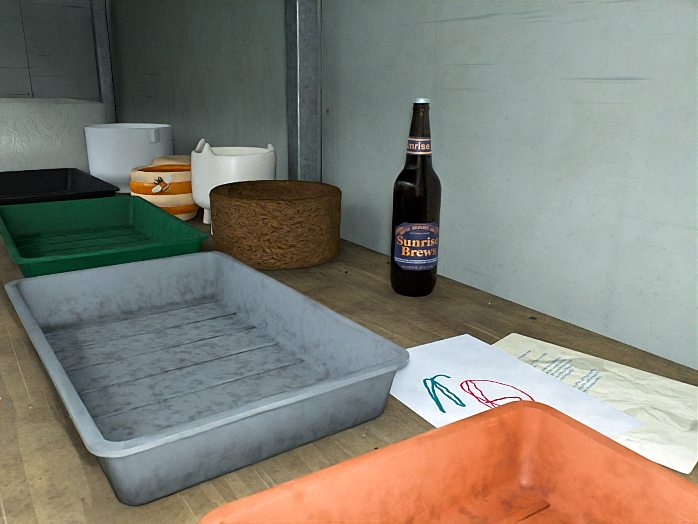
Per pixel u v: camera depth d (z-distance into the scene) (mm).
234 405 500
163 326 656
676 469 427
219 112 1481
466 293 786
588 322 706
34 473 415
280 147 1254
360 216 1054
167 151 1474
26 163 1539
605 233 670
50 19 2073
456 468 373
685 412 503
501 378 555
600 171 664
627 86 624
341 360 540
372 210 1023
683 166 590
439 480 367
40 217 1042
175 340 624
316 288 798
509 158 765
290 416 425
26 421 478
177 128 1743
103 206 1095
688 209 592
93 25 2082
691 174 585
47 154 1561
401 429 474
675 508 324
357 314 710
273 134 1270
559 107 694
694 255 594
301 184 1014
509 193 773
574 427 376
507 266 795
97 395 513
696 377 566
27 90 2086
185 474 390
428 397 521
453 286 813
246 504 304
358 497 336
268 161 1068
